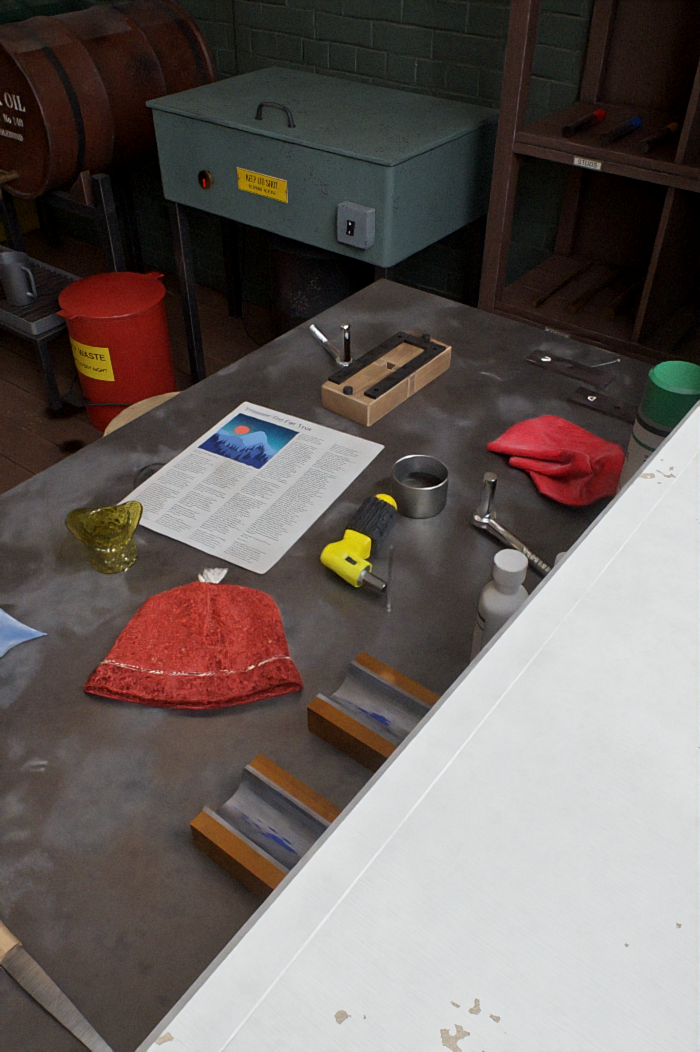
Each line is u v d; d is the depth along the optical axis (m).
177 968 0.602
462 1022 0.301
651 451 0.887
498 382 1.212
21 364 3.044
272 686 0.792
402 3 2.398
